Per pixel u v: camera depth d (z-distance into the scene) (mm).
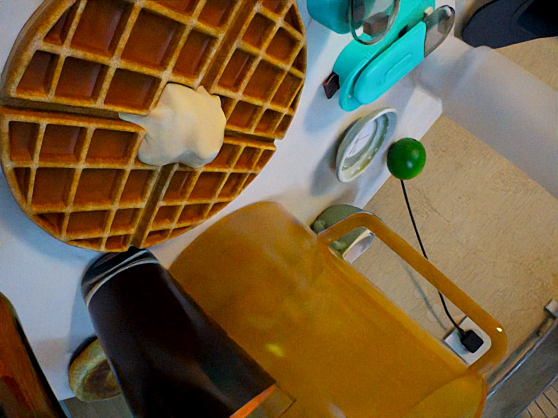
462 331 647
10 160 111
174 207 211
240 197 288
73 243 163
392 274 754
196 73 154
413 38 233
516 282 641
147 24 123
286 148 288
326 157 354
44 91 108
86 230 167
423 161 453
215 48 149
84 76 119
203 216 235
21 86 101
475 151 718
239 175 241
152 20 123
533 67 682
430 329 700
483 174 704
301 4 188
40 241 166
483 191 699
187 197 208
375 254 777
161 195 191
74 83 117
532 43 688
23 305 183
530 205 652
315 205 423
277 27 165
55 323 217
